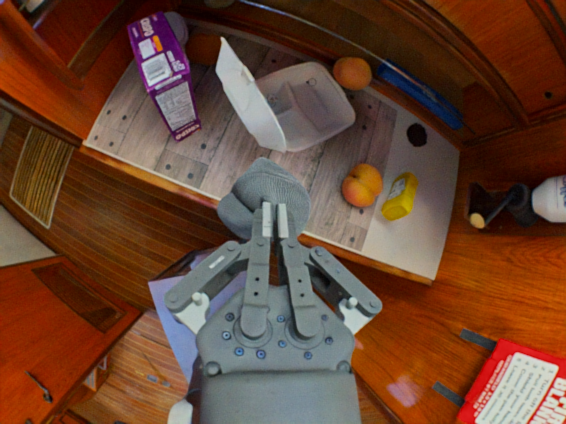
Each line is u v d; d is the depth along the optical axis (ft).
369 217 1.703
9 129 3.120
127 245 3.956
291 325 0.355
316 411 0.192
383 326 2.203
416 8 0.824
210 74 1.530
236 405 0.199
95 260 3.772
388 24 1.783
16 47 0.326
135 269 3.960
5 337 0.849
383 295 2.456
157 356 3.891
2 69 0.309
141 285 3.962
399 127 1.819
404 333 1.866
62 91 0.847
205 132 1.506
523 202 0.907
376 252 1.704
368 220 1.700
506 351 0.724
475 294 1.309
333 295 0.460
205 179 1.492
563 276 0.580
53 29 0.502
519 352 0.625
